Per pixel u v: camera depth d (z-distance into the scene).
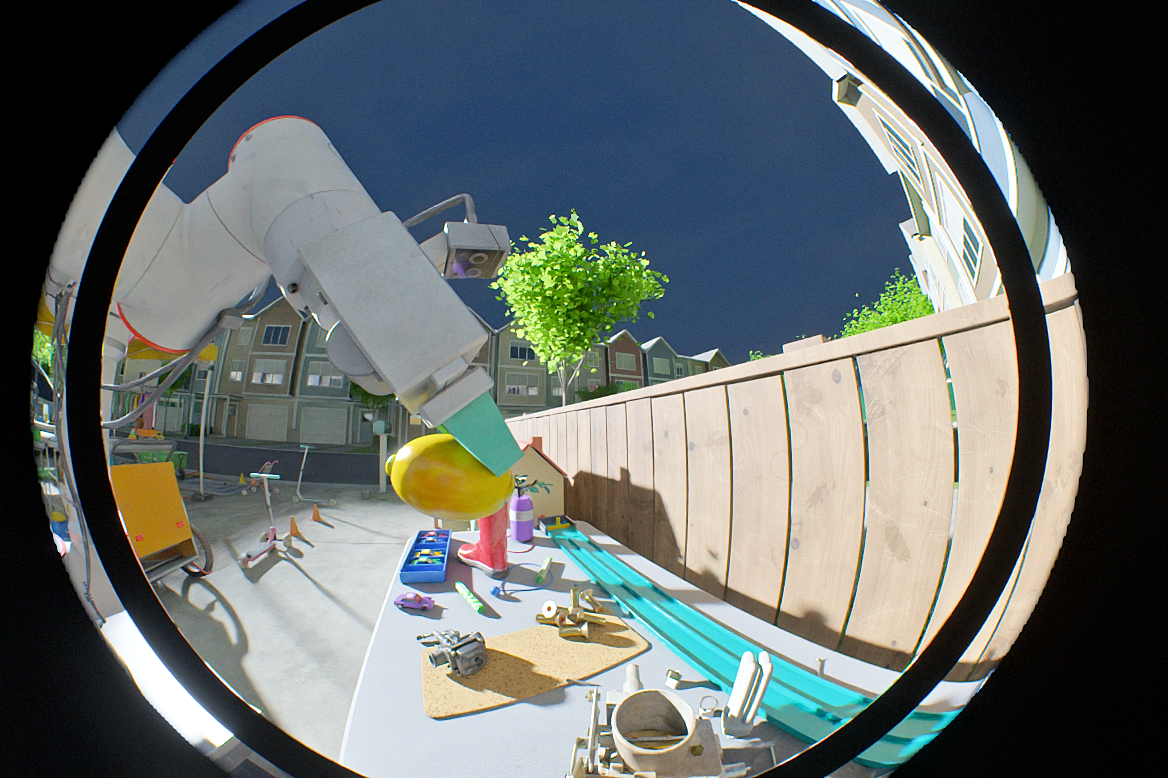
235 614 0.604
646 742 0.092
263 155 0.074
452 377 0.092
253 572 0.991
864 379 0.322
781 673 0.178
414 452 0.126
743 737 0.110
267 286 0.146
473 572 0.529
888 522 0.253
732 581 0.509
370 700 0.160
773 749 0.081
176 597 0.442
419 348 0.083
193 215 0.063
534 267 3.628
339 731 0.307
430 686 0.204
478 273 0.180
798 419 0.436
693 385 0.696
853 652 0.213
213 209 0.070
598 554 0.627
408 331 0.082
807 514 0.391
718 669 0.218
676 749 0.075
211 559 0.767
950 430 0.187
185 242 0.066
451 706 0.179
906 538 0.218
